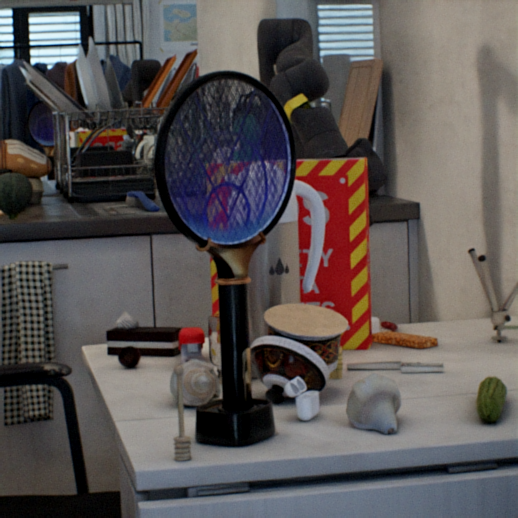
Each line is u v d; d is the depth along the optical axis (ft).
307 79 8.249
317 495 5.300
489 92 9.164
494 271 9.267
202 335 7.221
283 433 5.780
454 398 6.312
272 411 5.737
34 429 10.470
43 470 10.513
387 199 11.203
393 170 11.441
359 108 11.469
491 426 5.753
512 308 8.978
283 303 6.904
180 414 5.390
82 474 8.003
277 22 9.213
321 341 6.396
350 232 7.561
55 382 7.991
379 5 11.553
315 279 7.624
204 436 5.632
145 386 6.850
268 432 5.689
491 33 9.058
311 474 5.405
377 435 5.683
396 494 5.359
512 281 8.953
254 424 5.610
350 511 5.331
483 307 9.514
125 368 7.342
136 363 7.342
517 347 7.513
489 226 9.313
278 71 8.578
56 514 7.520
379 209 10.728
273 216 5.768
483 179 9.375
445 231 10.223
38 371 7.963
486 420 5.802
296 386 6.033
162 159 5.357
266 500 5.265
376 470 5.455
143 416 6.186
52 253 10.367
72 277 10.412
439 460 5.497
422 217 10.748
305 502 5.294
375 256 10.827
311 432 5.779
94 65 12.150
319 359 6.299
